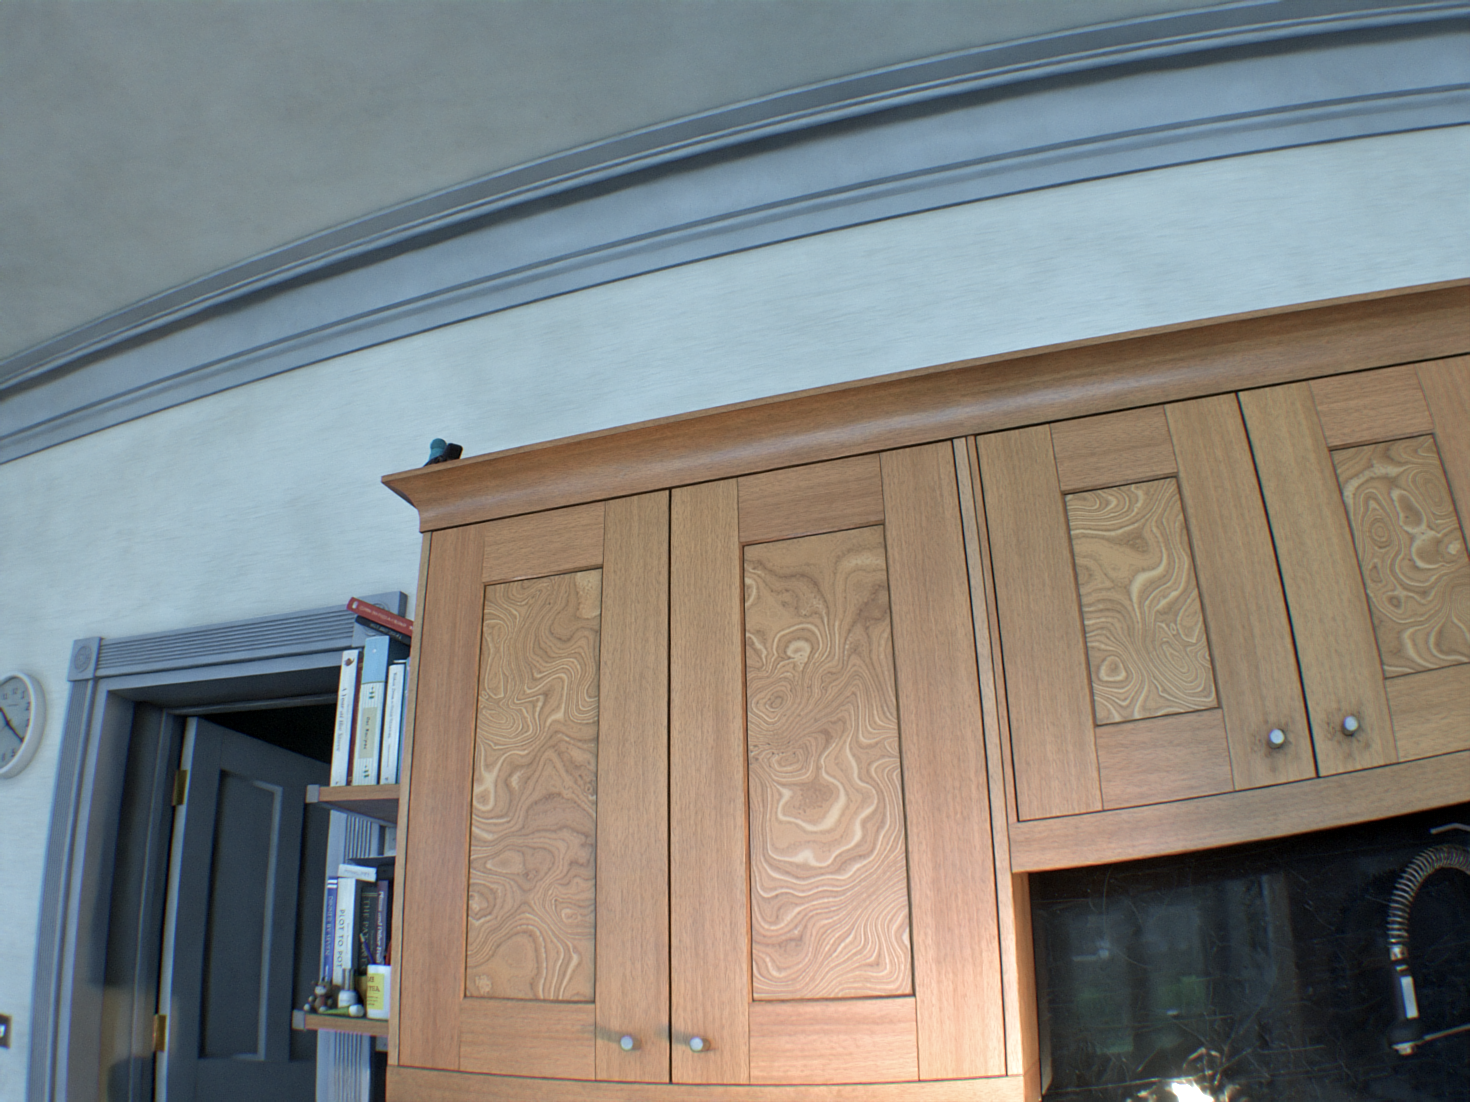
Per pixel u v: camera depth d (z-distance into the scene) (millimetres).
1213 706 1307
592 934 1463
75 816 2327
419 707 1708
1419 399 1352
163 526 2626
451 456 1951
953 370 1566
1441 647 1222
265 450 2593
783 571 1599
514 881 1536
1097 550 1448
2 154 2130
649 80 2123
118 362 2900
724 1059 1323
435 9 1921
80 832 2309
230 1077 2502
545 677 1660
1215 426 1450
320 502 2447
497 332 2468
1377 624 1267
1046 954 1531
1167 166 2043
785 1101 1274
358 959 1748
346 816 2047
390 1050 1475
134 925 2399
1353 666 1252
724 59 2075
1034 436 1541
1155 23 1931
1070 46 2004
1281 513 1367
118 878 2388
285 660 2287
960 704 1421
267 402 2666
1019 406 1562
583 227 2448
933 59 2058
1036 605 1440
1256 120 1986
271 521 2482
